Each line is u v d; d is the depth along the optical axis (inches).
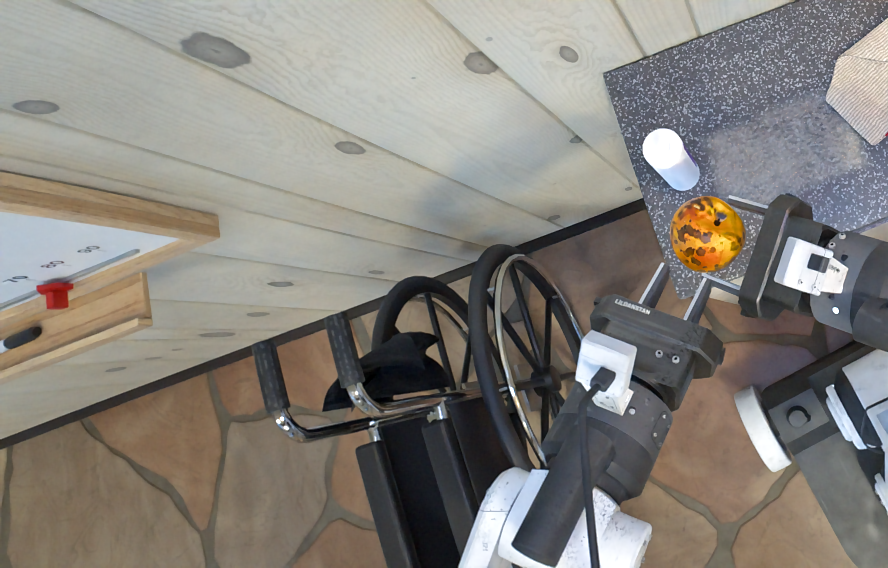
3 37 18.07
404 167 39.69
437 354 67.68
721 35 38.89
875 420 40.57
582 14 32.00
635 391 21.29
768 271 26.02
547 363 56.88
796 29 38.84
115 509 63.27
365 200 41.87
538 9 30.13
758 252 26.46
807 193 36.24
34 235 27.15
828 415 58.08
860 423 42.80
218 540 62.28
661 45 38.30
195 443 65.20
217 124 27.40
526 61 34.00
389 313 49.67
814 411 57.47
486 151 42.40
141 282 34.08
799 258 21.01
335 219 42.75
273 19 23.12
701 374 24.28
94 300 33.83
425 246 55.76
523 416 45.09
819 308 24.28
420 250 56.71
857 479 57.21
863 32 38.65
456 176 44.21
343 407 36.12
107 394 61.51
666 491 63.48
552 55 34.50
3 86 19.79
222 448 65.11
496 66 33.56
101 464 64.65
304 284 52.76
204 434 65.47
